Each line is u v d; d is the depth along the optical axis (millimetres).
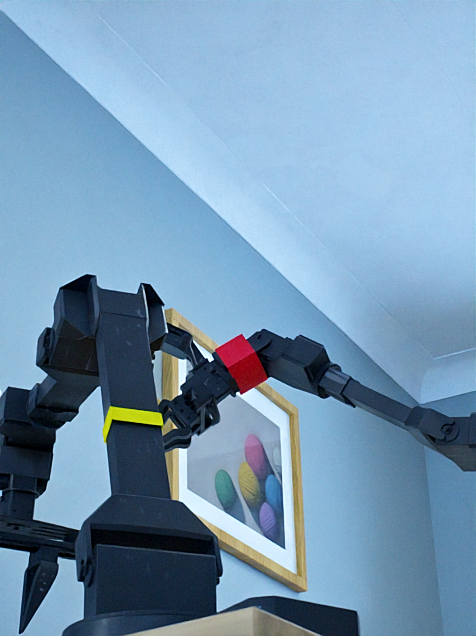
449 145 3104
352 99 2950
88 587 972
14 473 1476
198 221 3063
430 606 3706
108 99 2819
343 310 3668
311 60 2834
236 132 3042
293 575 2951
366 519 3469
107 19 2710
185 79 2878
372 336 3809
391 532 3598
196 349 1746
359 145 3095
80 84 2742
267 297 3290
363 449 3579
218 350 1736
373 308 3732
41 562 1442
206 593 980
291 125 3025
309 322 3484
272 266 3368
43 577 1440
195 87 2901
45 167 2542
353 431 3551
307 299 3513
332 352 3568
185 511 1026
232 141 3070
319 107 2971
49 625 2179
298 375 1683
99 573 960
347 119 3011
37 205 2482
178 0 2668
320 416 3383
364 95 2939
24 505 1468
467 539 3821
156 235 2865
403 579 3584
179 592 974
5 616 2087
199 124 3003
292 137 3063
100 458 2443
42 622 2165
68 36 2701
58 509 2286
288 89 2915
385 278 3611
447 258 3531
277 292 3352
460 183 3237
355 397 1634
